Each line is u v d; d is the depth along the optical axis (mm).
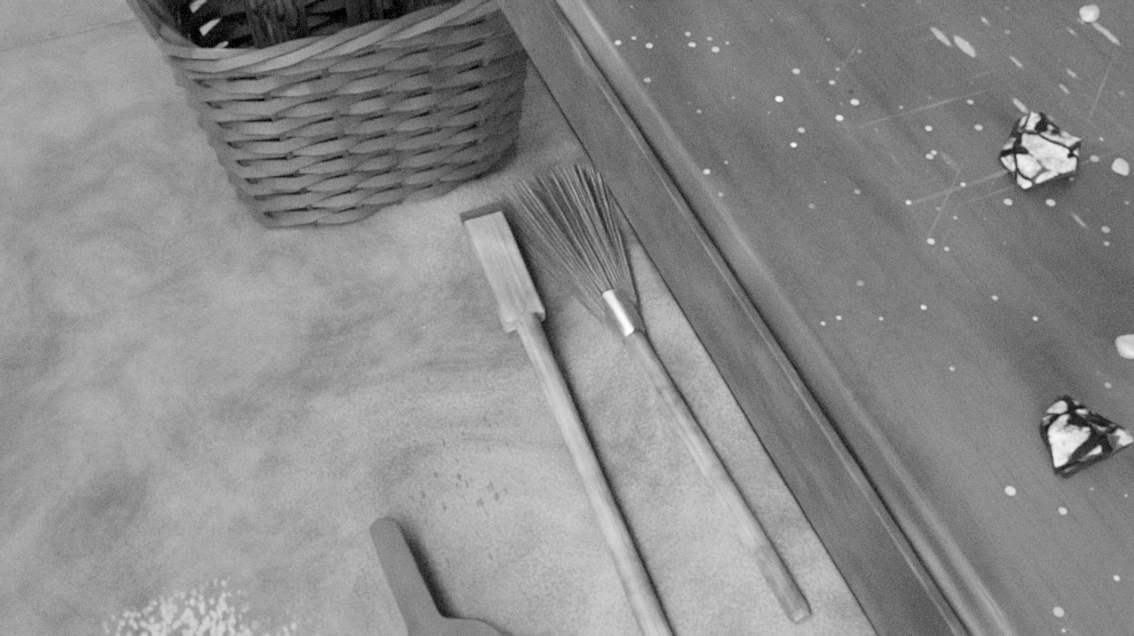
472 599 1081
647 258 1345
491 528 1127
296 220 1347
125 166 1440
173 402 1219
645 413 1210
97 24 1615
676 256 425
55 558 1107
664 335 1275
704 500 1146
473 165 1394
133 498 1148
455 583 1091
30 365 1249
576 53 462
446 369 1246
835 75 428
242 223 1379
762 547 1087
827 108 416
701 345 1266
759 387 387
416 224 1378
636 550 1112
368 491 1153
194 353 1259
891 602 340
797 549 1113
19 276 1328
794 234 378
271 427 1200
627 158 443
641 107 428
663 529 1126
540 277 1327
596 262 1294
